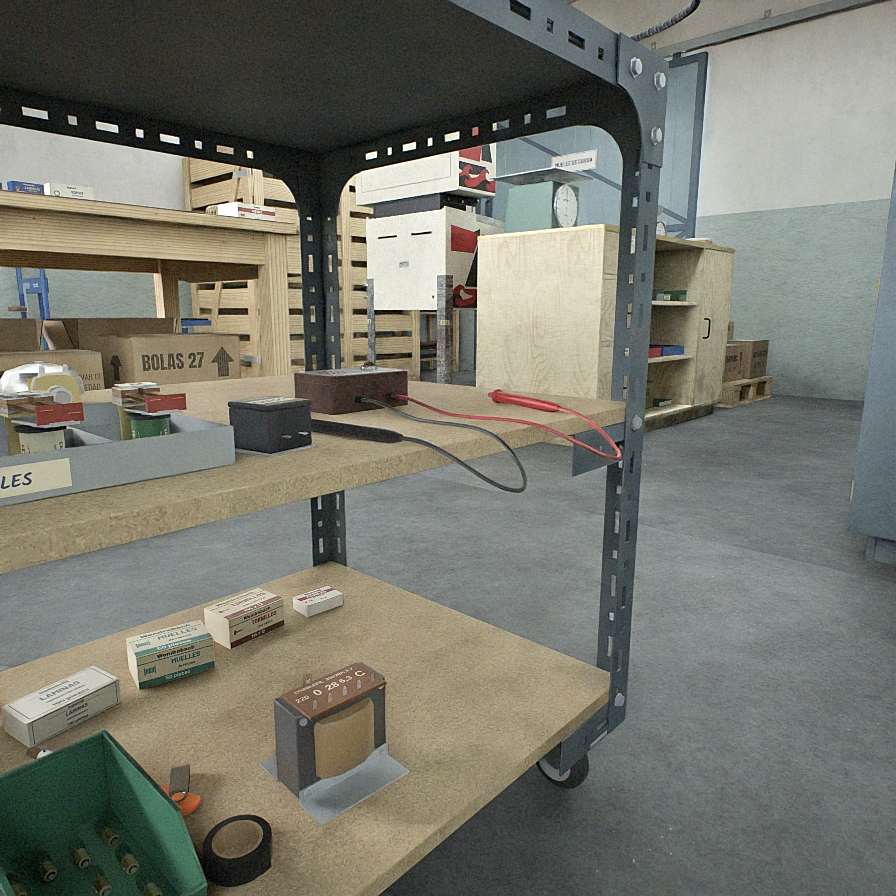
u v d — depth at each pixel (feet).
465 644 2.773
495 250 9.679
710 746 2.893
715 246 11.118
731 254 11.686
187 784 1.902
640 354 2.238
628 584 2.416
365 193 11.258
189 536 5.577
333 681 1.980
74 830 1.766
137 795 1.674
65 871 1.637
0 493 1.066
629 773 2.723
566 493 6.921
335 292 3.355
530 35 1.604
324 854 1.699
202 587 4.548
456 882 2.201
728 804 2.552
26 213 5.490
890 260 4.687
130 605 4.267
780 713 3.132
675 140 15.815
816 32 13.777
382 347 16.737
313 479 1.316
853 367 14.202
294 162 3.206
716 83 15.224
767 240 14.978
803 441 9.735
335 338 3.408
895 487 4.866
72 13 1.713
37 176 13.102
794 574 4.794
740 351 13.623
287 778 1.905
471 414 2.054
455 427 1.823
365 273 16.010
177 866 1.555
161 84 2.249
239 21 1.759
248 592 2.966
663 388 11.650
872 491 4.969
